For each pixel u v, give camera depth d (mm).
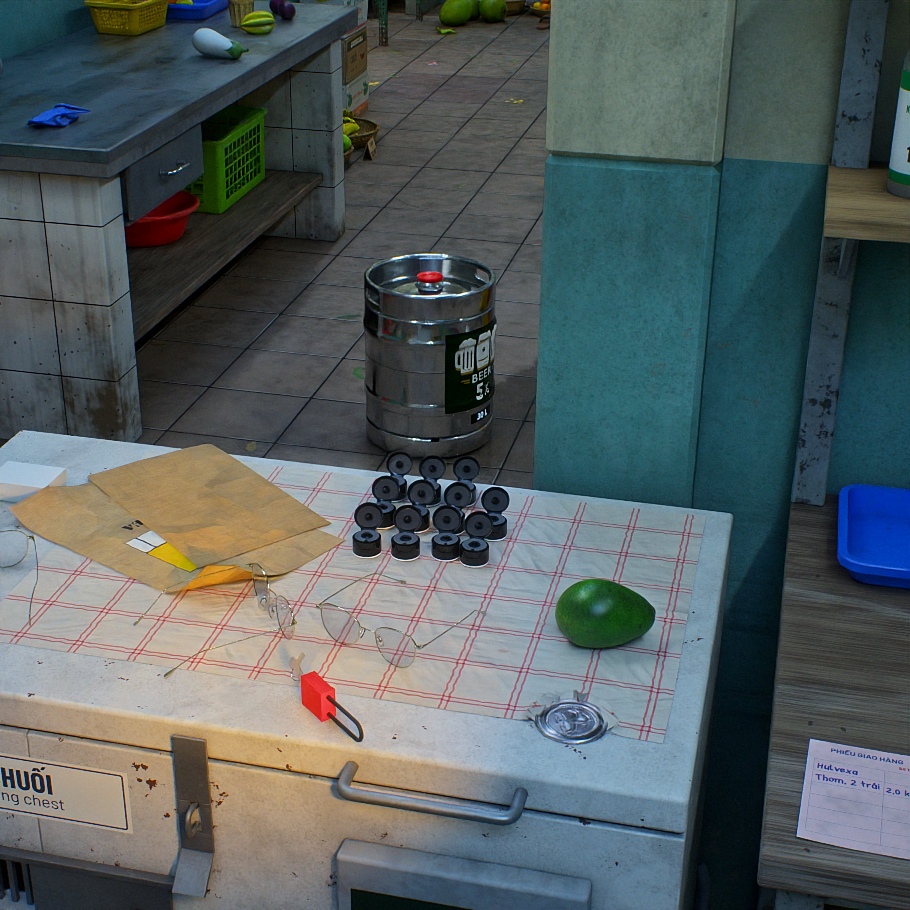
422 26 9258
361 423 4066
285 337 4620
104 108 3849
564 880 1400
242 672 1513
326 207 5410
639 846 1376
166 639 1566
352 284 5057
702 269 1756
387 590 1658
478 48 8667
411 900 1427
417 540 1716
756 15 1671
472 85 7798
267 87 5271
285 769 1437
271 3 5055
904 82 1535
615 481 1897
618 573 1696
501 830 1406
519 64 8278
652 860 1379
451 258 3950
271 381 4314
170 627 1586
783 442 1877
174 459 1940
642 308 1793
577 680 1507
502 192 6051
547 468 1912
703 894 2040
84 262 3671
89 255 3660
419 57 8419
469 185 6138
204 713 1452
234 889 1517
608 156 1729
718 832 2150
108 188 3629
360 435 3998
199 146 4075
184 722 1442
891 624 1616
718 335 1838
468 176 6257
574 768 1382
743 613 1992
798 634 1596
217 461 1936
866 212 1523
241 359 4458
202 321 4735
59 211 3628
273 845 1480
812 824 1320
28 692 1480
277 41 4659
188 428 4025
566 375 1852
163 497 1844
